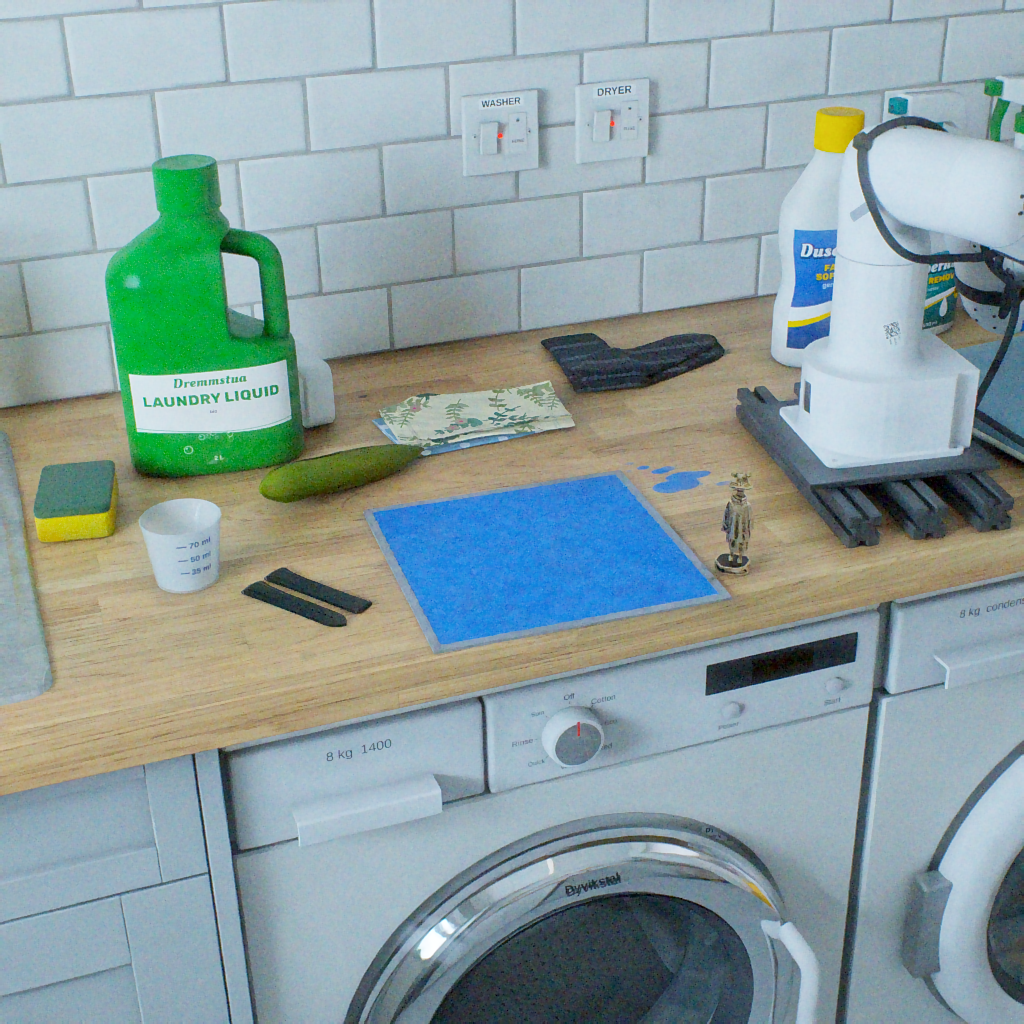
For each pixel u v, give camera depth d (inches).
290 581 49.79
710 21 66.20
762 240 71.87
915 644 55.51
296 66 61.04
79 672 45.58
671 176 68.77
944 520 52.91
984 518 51.92
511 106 64.31
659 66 66.30
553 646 47.26
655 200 69.01
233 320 56.39
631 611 47.83
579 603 48.32
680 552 51.09
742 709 54.00
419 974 52.22
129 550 52.19
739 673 53.14
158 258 53.54
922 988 64.61
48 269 61.17
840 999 64.20
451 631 47.00
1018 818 59.26
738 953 57.78
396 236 65.56
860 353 53.08
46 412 62.72
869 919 61.51
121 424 61.51
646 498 54.83
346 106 62.42
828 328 64.30
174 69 59.50
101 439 60.27
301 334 66.03
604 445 58.84
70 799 45.95
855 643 54.40
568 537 52.17
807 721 55.56
